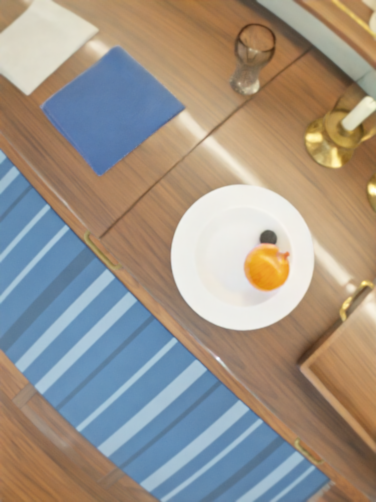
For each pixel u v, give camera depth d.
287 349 0.623
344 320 0.591
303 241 0.602
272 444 1.497
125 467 1.490
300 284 0.597
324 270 0.632
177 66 0.655
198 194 0.640
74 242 1.552
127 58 0.642
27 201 1.563
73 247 1.550
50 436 1.503
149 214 0.637
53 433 1.504
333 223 0.637
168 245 0.634
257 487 1.483
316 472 1.486
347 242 0.635
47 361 1.520
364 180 0.642
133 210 0.638
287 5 0.614
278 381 0.620
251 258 0.565
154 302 1.543
